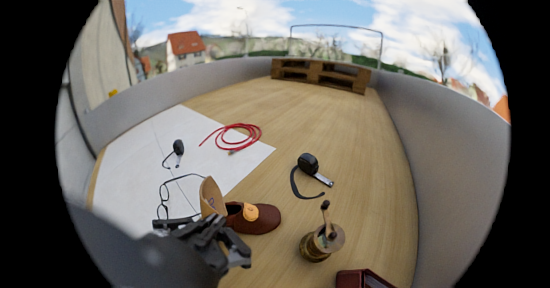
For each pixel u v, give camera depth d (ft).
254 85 4.276
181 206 0.744
